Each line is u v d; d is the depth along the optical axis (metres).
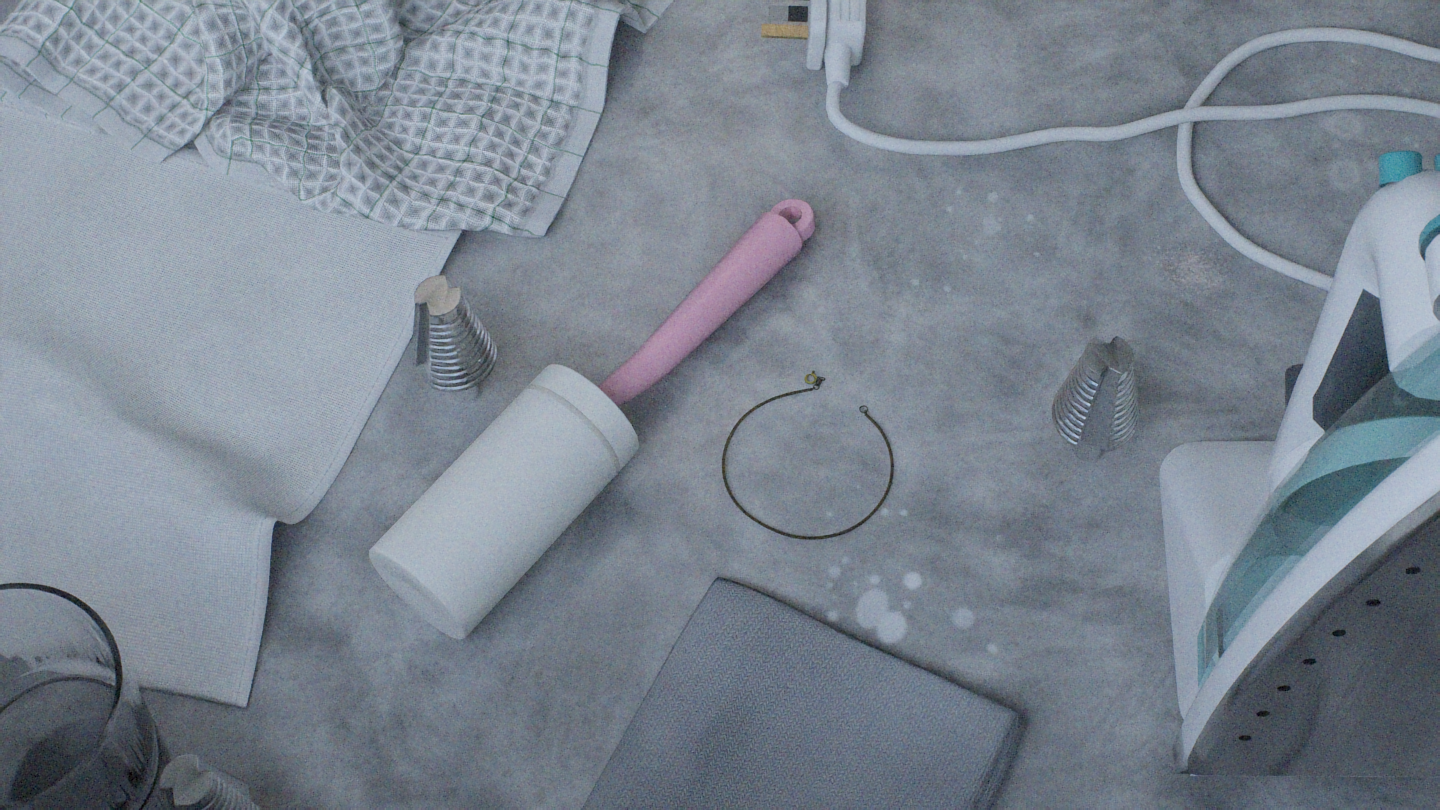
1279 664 0.673
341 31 0.925
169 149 0.933
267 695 0.822
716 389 0.879
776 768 0.796
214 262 0.912
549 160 0.930
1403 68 0.944
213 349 0.891
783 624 0.815
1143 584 0.833
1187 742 0.773
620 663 0.824
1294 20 0.958
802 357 0.884
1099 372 0.794
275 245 0.916
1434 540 0.595
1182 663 0.799
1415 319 0.632
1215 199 0.915
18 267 0.905
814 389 0.877
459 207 0.907
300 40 0.904
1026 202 0.917
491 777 0.804
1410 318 0.635
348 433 0.872
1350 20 0.957
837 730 0.803
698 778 0.786
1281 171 0.920
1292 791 0.793
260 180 0.929
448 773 0.805
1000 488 0.854
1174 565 0.817
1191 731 0.766
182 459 0.842
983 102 0.942
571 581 0.840
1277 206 0.912
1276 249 0.902
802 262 0.906
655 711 0.799
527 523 0.810
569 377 0.829
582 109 0.943
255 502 0.836
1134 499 0.850
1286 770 0.756
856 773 0.795
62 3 0.942
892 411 0.871
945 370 0.880
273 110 0.947
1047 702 0.811
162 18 0.957
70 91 0.948
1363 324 0.725
